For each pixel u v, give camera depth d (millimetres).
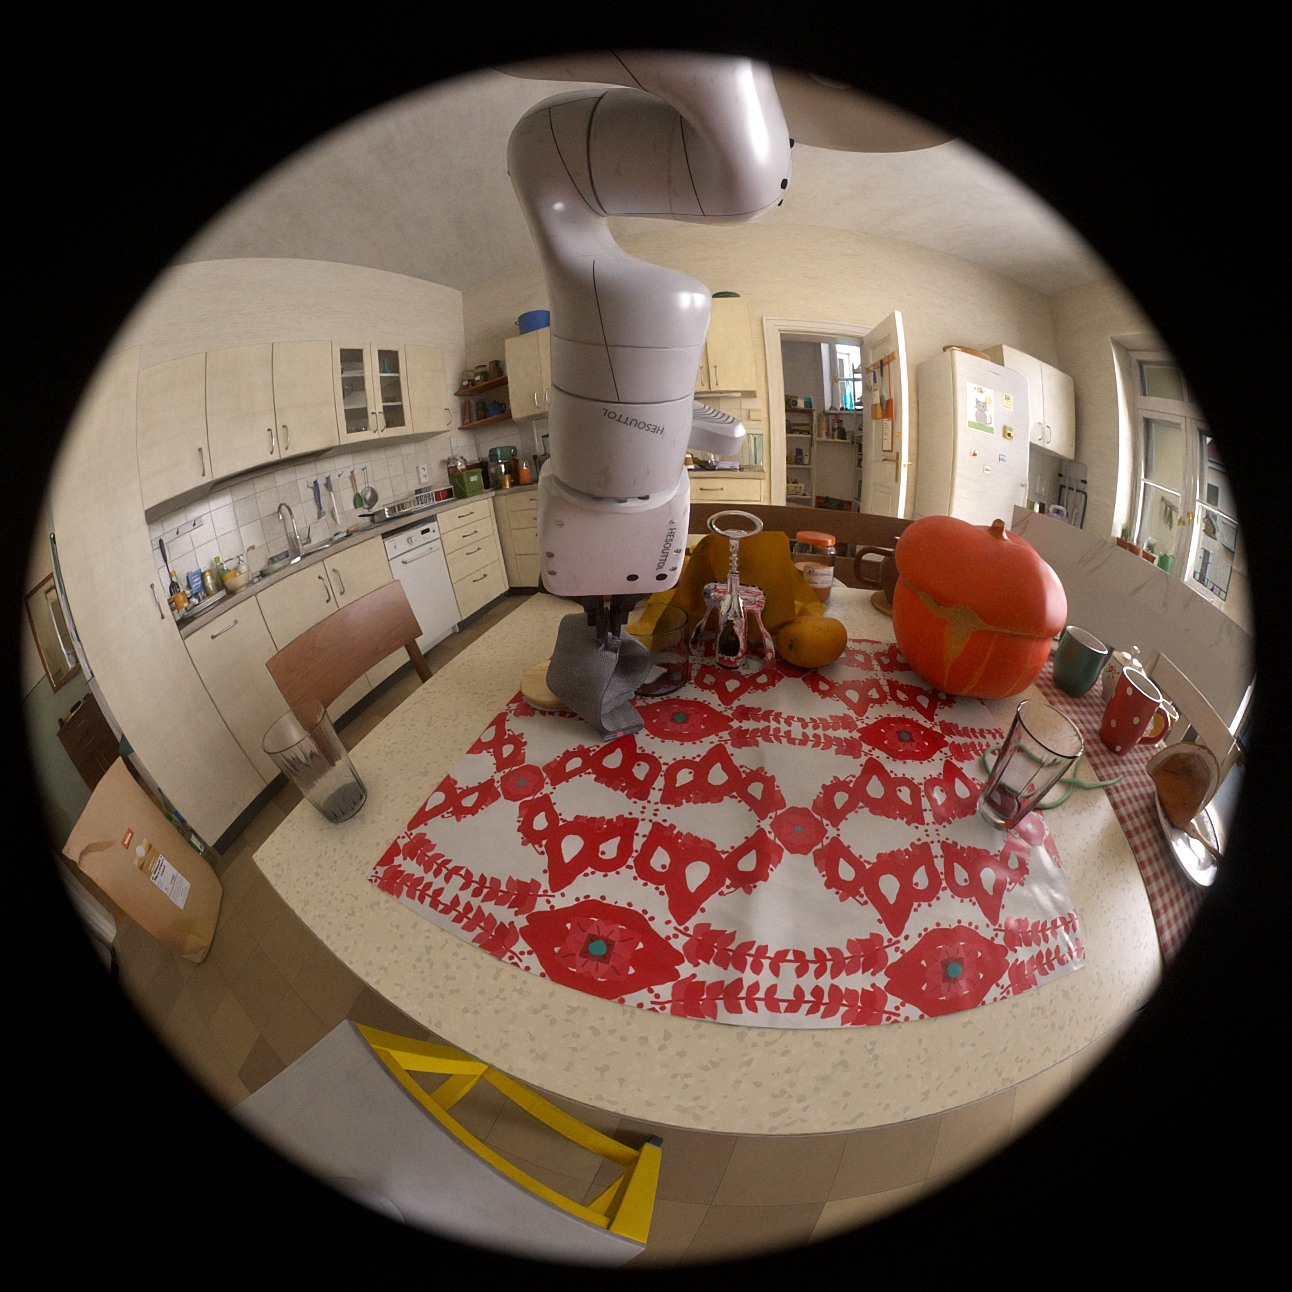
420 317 1828
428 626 2117
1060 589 215
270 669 430
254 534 1258
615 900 222
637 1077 115
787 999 146
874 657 450
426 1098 151
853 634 513
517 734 380
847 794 276
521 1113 352
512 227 1284
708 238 1514
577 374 124
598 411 137
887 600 593
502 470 2582
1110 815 143
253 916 623
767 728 353
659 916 210
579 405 137
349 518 1893
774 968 166
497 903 219
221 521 1031
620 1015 151
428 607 2100
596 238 81
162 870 366
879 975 143
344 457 1724
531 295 2052
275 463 1242
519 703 429
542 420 2675
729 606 421
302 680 501
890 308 1440
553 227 67
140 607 479
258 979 432
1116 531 982
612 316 99
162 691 597
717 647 454
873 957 155
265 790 1099
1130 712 169
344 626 611
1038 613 221
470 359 2472
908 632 359
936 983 121
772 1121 78
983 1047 64
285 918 672
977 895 162
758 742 343
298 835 248
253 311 619
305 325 1015
